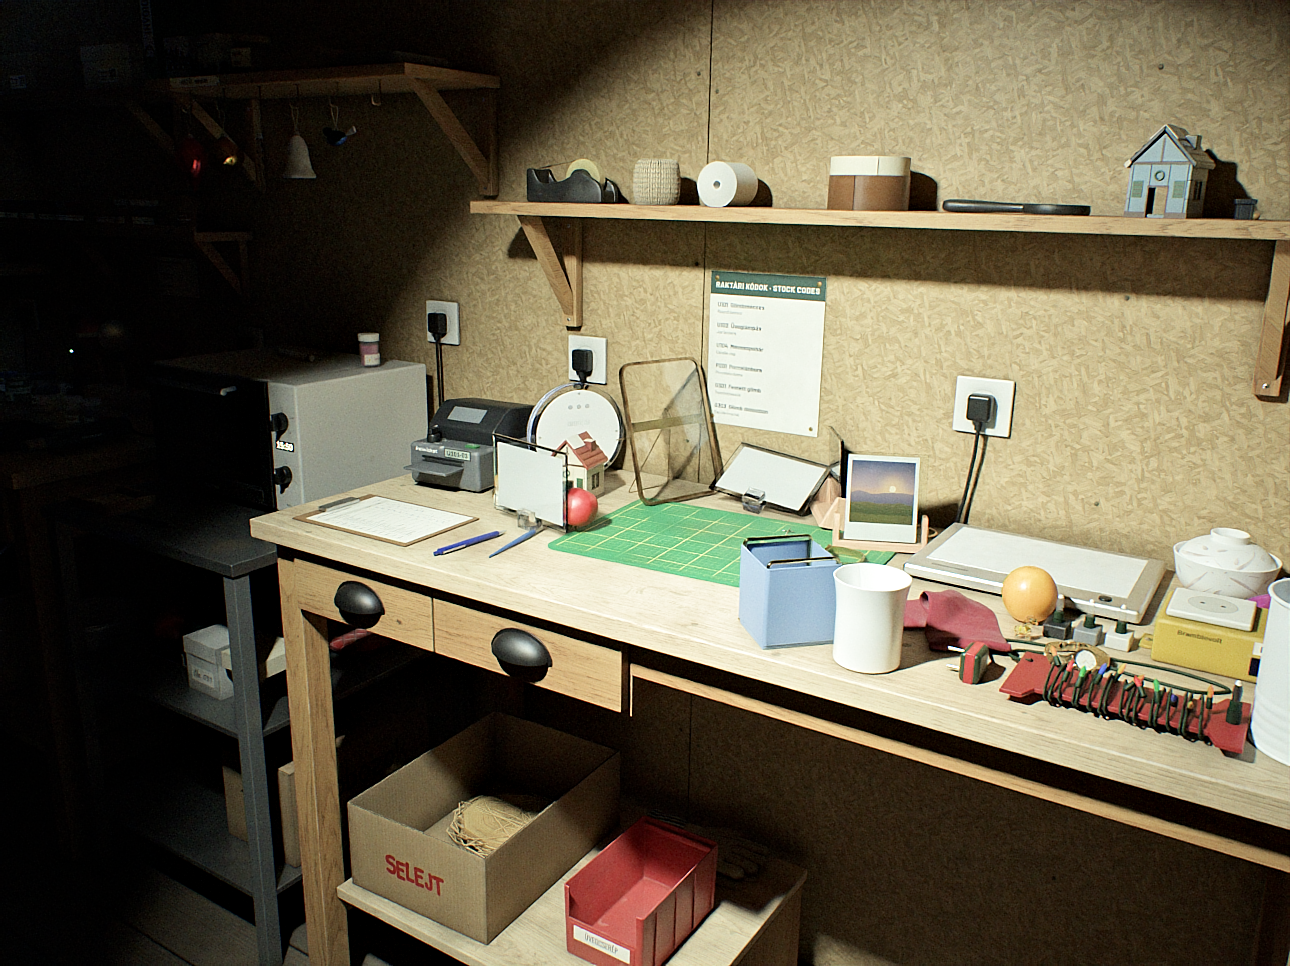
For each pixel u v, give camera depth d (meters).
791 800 1.928
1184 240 1.397
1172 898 1.590
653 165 1.663
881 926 1.881
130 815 2.149
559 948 1.691
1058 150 1.456
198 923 2.077
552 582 1.397
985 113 1.497
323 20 2.144
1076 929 1.683
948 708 1.074
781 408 1.768
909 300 1.614
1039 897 1.706
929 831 1.788
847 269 1.656
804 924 1.972
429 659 2.381
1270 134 1.321
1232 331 1.389
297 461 1.902
